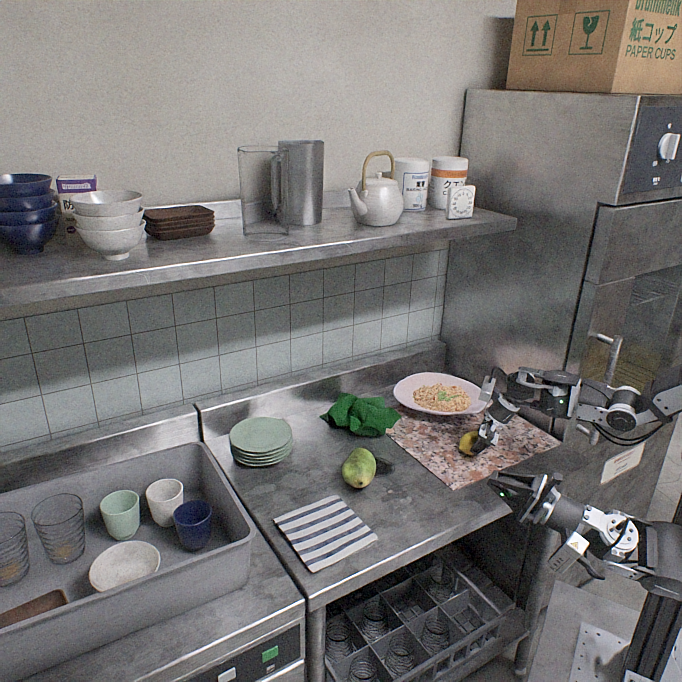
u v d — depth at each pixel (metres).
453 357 1.786
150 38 1.091
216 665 0.940
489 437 1.280
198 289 1.327
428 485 1.292
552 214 1.367
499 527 1.764
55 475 1.250
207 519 1.065
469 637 1.505
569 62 1.315
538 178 1.381
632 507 1.889
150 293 1.274
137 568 1.025
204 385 1.430
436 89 1.479
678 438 2.924
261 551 1.099
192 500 1.109
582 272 1.331
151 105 1.134
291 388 1.512
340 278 1.533
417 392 1.614
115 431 1.299
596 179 1.252
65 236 1.116
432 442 1.442
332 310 1.558
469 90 1.510
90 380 1.269
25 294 0.861
